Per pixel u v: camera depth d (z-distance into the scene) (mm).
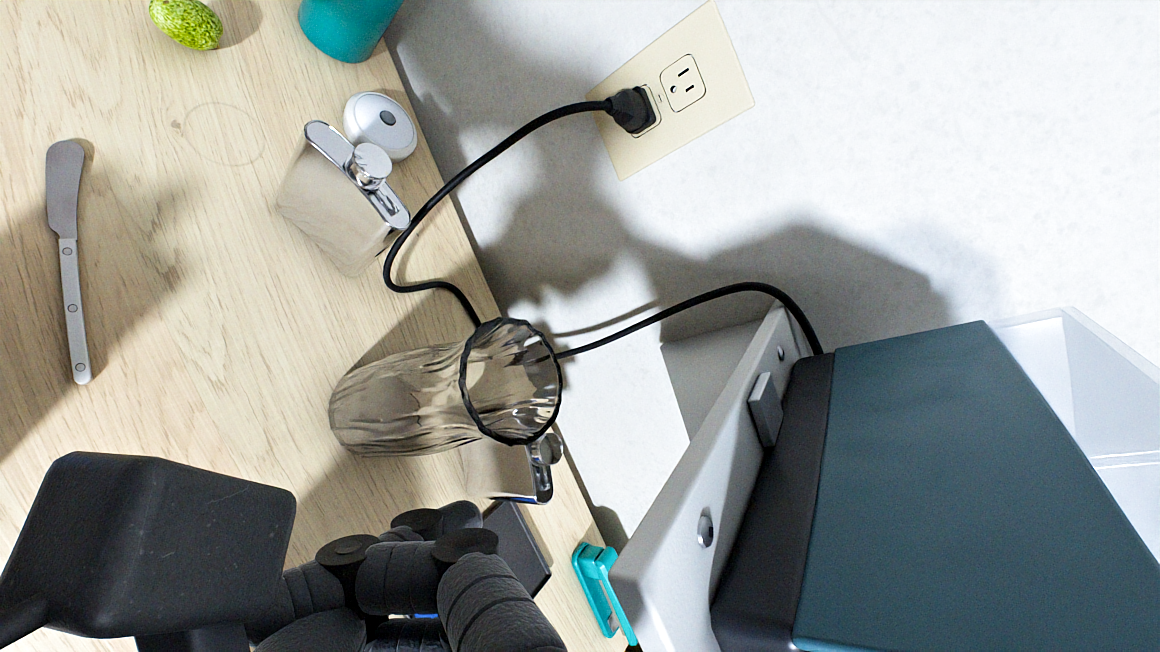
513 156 399
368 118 356
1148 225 168
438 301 403
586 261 394
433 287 397
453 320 412
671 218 329
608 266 381
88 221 210
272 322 287
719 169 294
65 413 187
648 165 321
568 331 441
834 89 236
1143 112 156
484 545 127
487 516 381
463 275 434
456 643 93
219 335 258
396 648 120
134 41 238
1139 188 166
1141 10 144
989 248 217
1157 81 149
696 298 310
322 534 280
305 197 279
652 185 328
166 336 234
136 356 220
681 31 269
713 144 290
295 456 279
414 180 411
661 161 317
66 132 204
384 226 268
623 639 491
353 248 301
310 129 236
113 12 229
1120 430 201
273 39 322
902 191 234
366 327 342
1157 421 188
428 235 411
